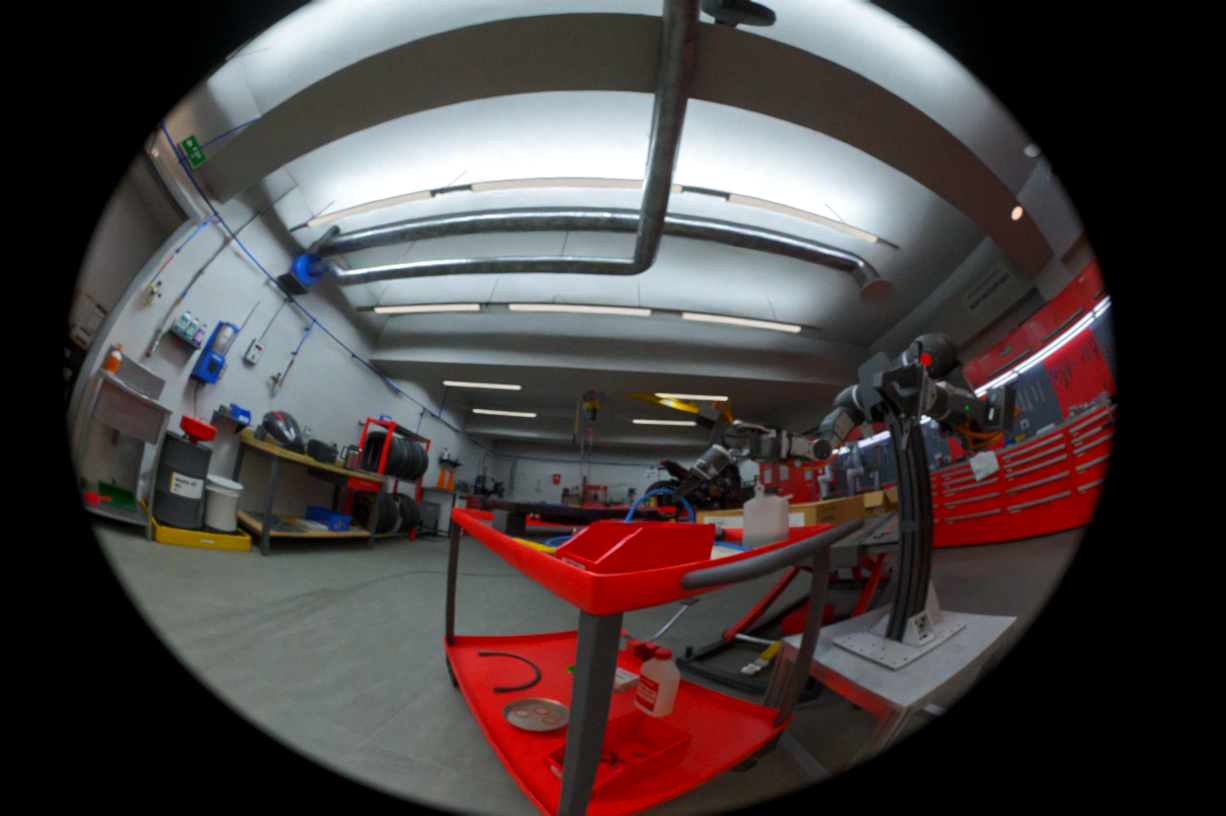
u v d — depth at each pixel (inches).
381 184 63.83
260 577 27.58
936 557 45.18
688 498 141.20
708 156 56.76
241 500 48.65
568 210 70.07
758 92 22.97
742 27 17.26
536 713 12.23
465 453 244.82
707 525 12.98
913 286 79.25
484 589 71.81
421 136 50.53
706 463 21.05
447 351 123.14
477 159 60.77
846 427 23.42
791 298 105.29
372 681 15.17
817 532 14.95
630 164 62.67
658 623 53.00
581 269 62.08
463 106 43.69
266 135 19.72
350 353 108.57
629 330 128.21
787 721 6.60
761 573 6.88
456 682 20.17
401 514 131.31
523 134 54.09
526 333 127.35
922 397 9.69
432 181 66.26
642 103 44.24
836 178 51.57
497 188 56.44
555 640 31.21
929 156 18.94
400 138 49.61
